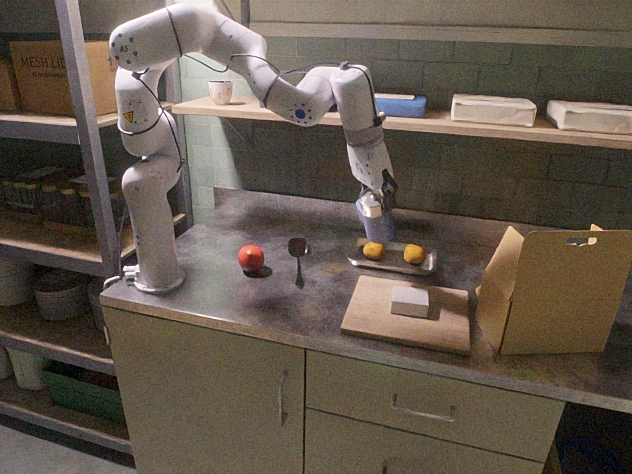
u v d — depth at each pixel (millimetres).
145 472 1341
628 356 919
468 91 1248
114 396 1639
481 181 1332
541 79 1185
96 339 1569
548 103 1141
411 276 1210
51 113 1278
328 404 1019
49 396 1761
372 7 1240
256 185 1553
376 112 864
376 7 1237
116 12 1460
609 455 1181
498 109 1056
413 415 962
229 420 1138
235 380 1075
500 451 933
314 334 971
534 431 890
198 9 810
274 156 1492
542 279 853
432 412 944
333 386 994
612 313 891
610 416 1305
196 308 1052
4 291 1710
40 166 1802
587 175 1243
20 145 1790
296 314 1038
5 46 1629
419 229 1428
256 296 1105
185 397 1152
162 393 1173
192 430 1197
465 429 937
